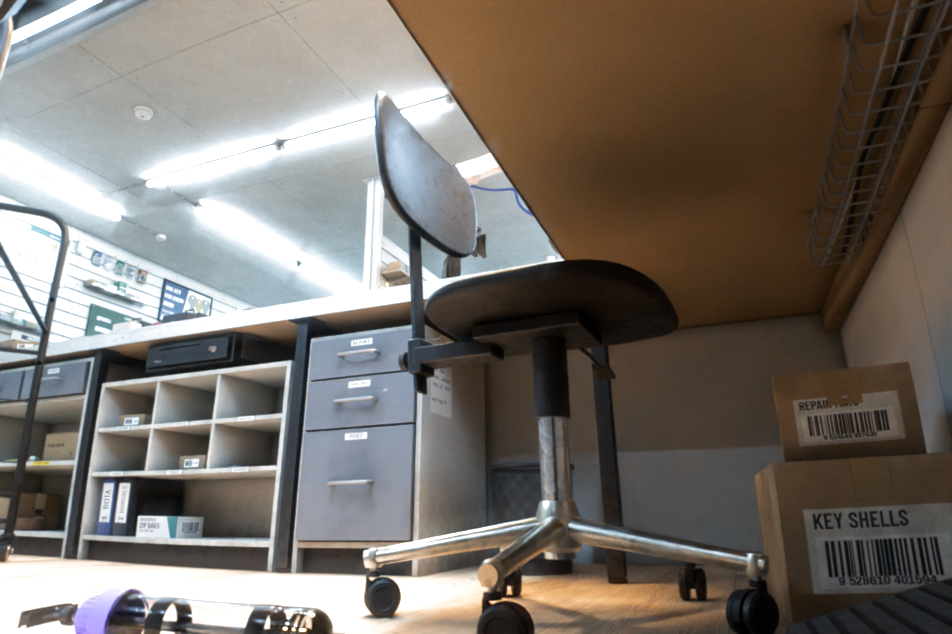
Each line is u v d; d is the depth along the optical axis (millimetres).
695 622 887
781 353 1996
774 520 896
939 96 839
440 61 877
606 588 1331
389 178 1134
